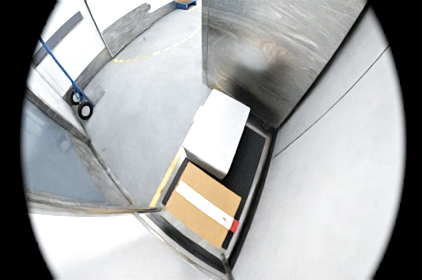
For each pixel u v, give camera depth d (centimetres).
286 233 38.3
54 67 68.8
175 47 152.1
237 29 58.5
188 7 219.7
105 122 104.7
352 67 26.6
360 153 19.2
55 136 44.0
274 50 56.1
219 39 68.8
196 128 66.7
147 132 104.0
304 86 59.2
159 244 52.2
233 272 60.4
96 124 103.1
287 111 79.5
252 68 72.4
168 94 120.3
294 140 64.0
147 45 154.7
